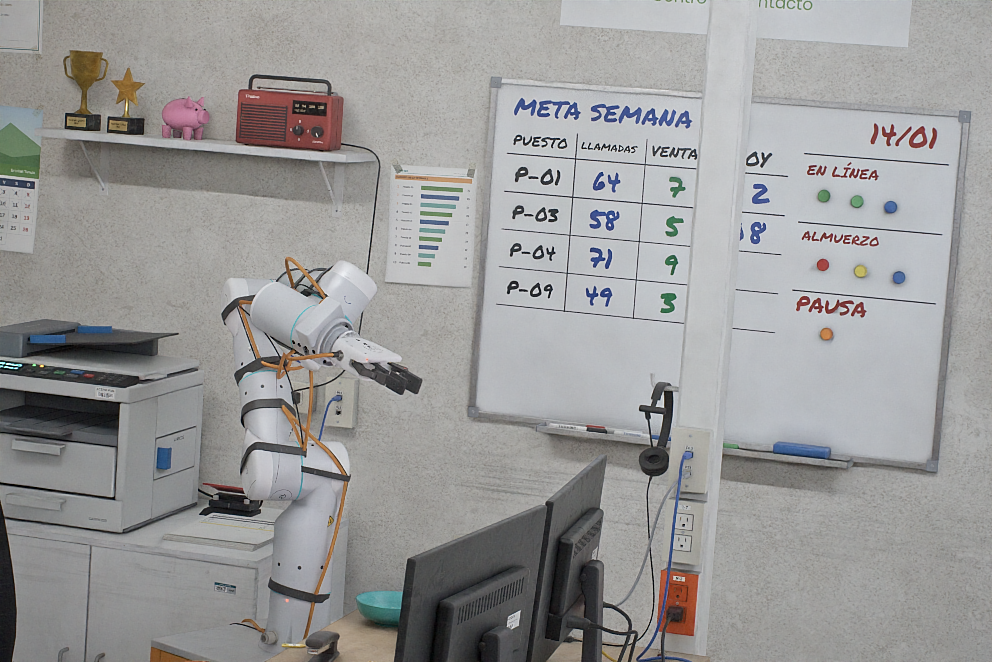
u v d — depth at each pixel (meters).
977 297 5.150
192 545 5.200
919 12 5.132
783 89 5.238
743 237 5.283
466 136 5.473
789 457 5.219
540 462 5.490
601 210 5.378
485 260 5.471
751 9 4.254
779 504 5.326
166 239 5.729
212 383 5.727
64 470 5.273
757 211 5.268
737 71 4.266
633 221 5.357
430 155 5.504
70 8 5.752
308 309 4.387
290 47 5.586
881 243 5.191
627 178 5.352
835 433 5.260
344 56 5.547
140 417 5.278
